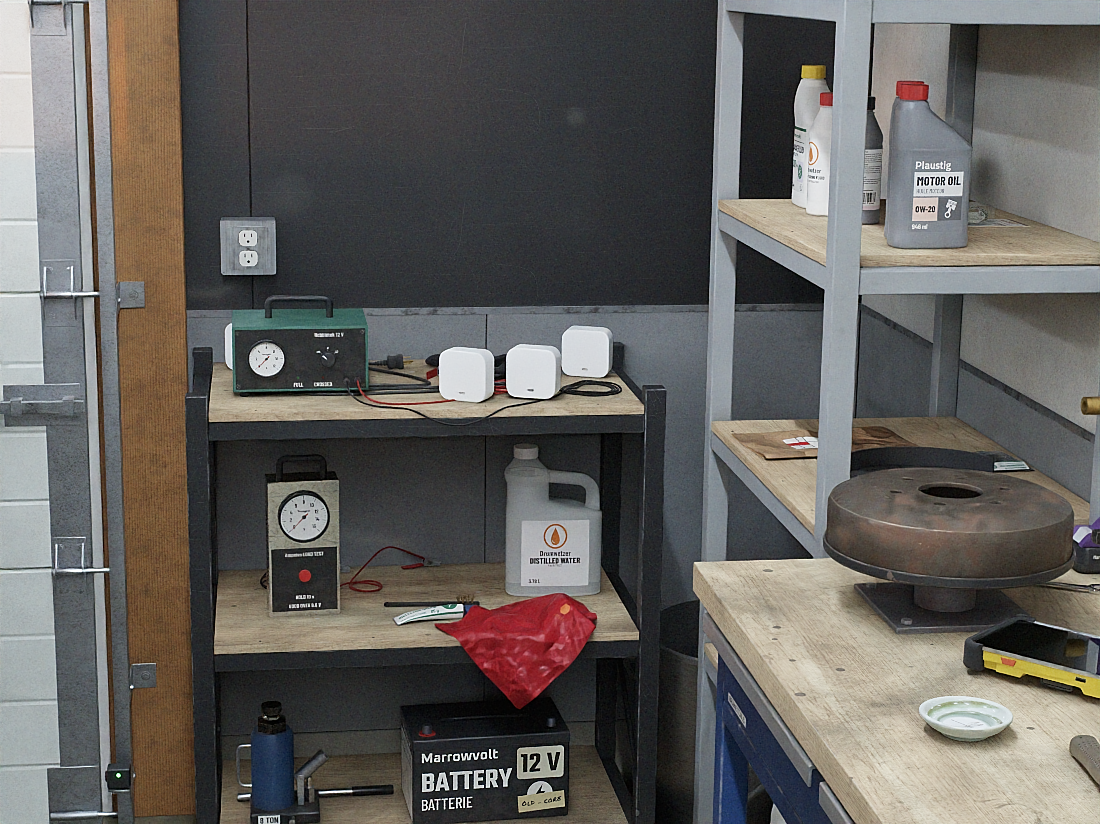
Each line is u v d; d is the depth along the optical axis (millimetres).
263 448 3939
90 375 3832
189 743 4005
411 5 3797
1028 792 1949
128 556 3906
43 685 3888
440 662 3605
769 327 4033
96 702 3909
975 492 2598
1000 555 2341
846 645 2367
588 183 3918
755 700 2345
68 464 3801
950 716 2121
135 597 3926
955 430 3394
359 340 3574
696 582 2674
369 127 3835
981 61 3352
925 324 3659
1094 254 2773
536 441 4015
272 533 3661
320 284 3886
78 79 3712
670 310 3995
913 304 3724
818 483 2772
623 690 3915
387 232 3883
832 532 2460
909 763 2017
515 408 3522
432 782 3745
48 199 3690
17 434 3779
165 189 3766
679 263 3979
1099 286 2747
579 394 3624
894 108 2843
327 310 3642
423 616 3671
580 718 4156
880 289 2704
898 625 2416
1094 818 1892
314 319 3623
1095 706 2181
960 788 1957
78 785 3936
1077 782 1975
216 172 3812
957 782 1971
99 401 3833
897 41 3790
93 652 3887
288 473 3708
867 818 1926
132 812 3920
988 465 2978
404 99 3833
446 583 3912
